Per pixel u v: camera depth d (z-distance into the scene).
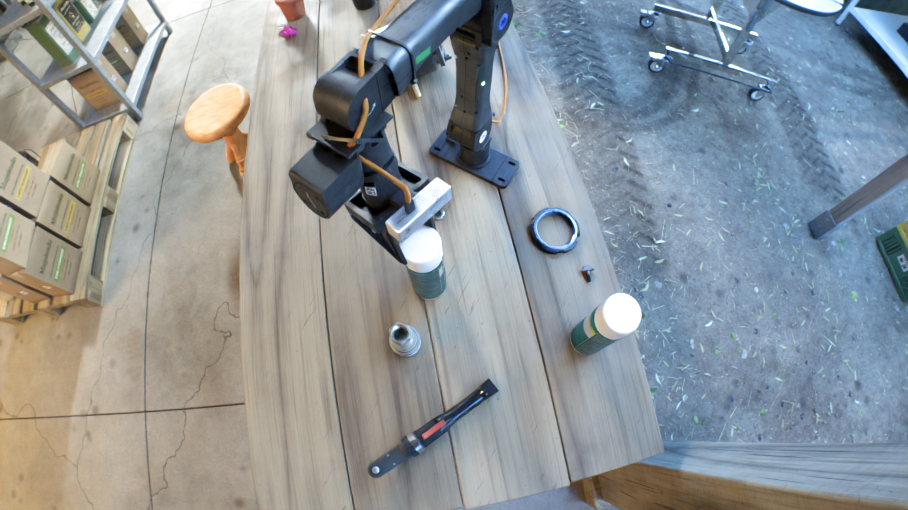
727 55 1.777
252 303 0.756
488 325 0.731
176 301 1.599
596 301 0.741
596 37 2.161
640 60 2.088
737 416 1.352
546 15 2.244
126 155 1.921
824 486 0.341
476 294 0.753
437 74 0.969
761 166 1.803
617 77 2.029
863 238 1.629
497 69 0.973
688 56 1.873
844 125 1.942
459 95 0.656
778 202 1.718
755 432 1.320
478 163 0.833
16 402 1.394
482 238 0.795
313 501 0.615
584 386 0.683
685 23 2.257
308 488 0.624
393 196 0.522
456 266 0.775
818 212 1.694
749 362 1.432
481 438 0.656
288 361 0.712
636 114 1.925
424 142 0.886
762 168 1.798
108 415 1.396
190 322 1.561
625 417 0.658
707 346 1.469
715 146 1.850
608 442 0.643
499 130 0.895
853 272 1.557
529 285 0.757
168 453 1.346
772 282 1.559
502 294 0.752
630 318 0.539
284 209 0.833
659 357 1.465
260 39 2.252
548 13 2.252
